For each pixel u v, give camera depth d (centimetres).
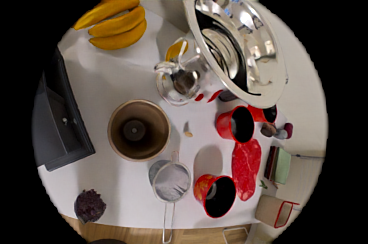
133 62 32.1
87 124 26.9
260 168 55.4
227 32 22.7
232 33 22.5
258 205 53.2
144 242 43.4
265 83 20.0
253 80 21.5
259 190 54.8
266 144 58.3
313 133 79.7
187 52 18.5
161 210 33.7
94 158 27.2
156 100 34.5
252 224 172.3
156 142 26.9
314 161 136.1
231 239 152.7
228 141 46.3
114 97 29.8
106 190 27.9
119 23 24.3
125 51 31.2
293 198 142.3
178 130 37.2
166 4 33.2
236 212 47.3
